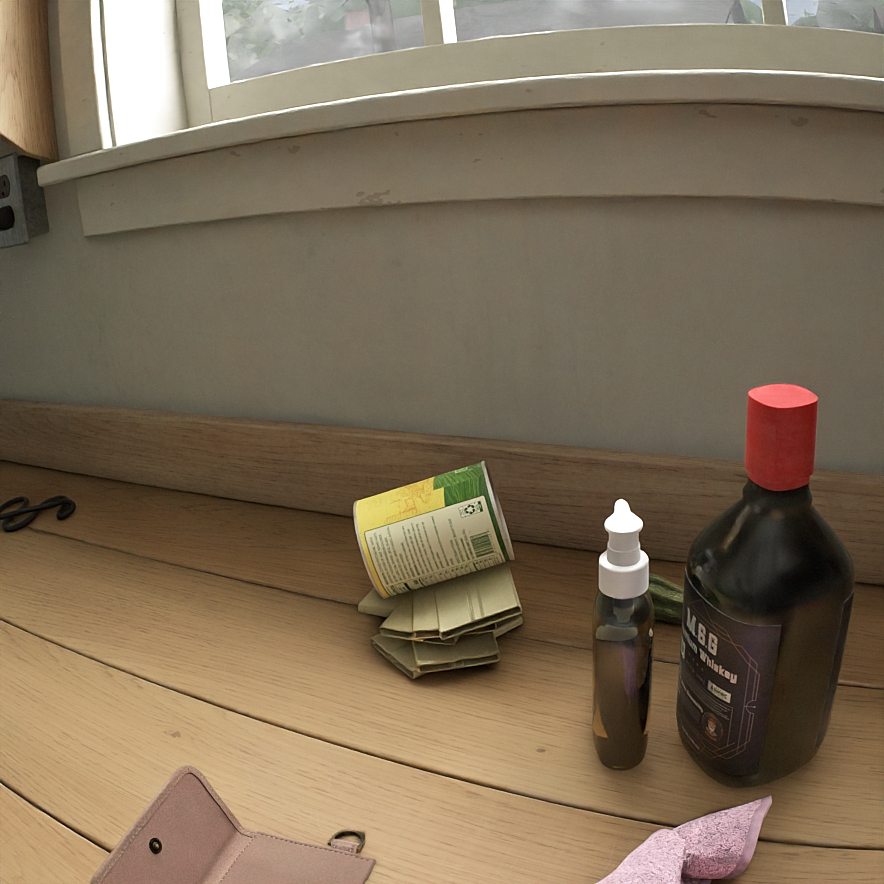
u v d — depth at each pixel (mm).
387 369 783
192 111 914
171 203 808
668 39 658
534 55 720
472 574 628
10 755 524
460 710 550
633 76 539
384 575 602
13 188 874
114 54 800
